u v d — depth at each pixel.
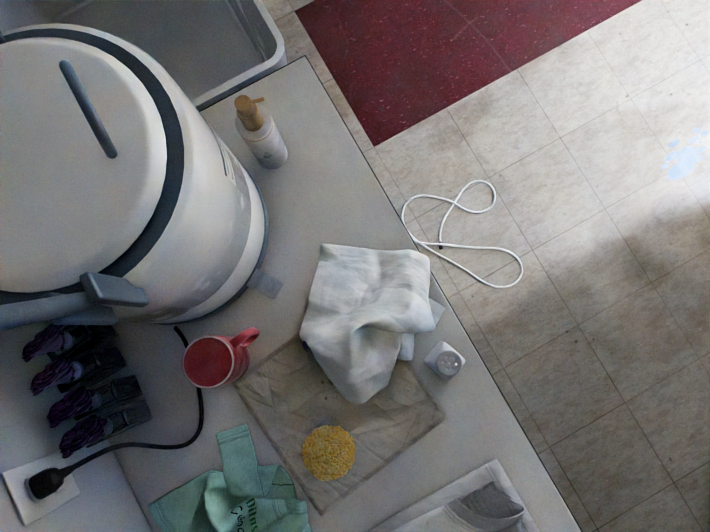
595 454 1.704
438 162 1.818
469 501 0.787
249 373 0.850
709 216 1.791
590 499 1.688
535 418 1.718
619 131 1.827
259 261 0.826
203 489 0.829
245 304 0.865
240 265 0.743
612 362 1.737
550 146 1.822
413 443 0.836
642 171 1.811
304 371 0.850
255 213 0.764
